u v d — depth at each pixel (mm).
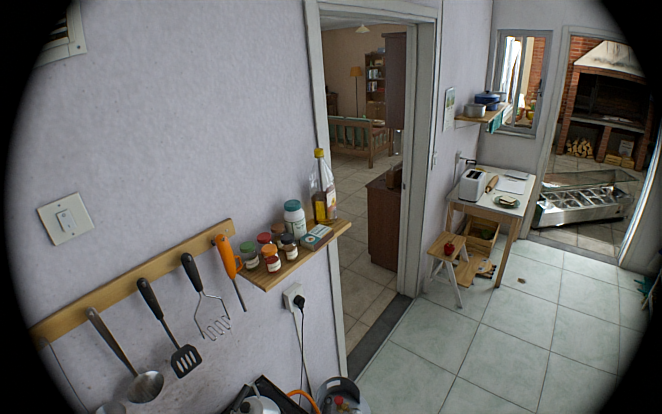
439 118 1884
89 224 517
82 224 507
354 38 7627
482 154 2987
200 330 738
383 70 7488
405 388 1787
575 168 4637
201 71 631
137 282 589
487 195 2400
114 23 468
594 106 4729
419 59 1627
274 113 827
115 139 529
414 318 2277
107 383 607
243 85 726
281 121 855
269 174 869
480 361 1895
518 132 2741
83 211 504
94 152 505
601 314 2071
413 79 1690
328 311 1353
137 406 682
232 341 912
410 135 1853
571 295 2297
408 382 1821
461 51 1933
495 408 1602
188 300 750
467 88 2229
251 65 728
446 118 1963
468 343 2031
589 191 3270
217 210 758
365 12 1023
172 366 688
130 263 608
